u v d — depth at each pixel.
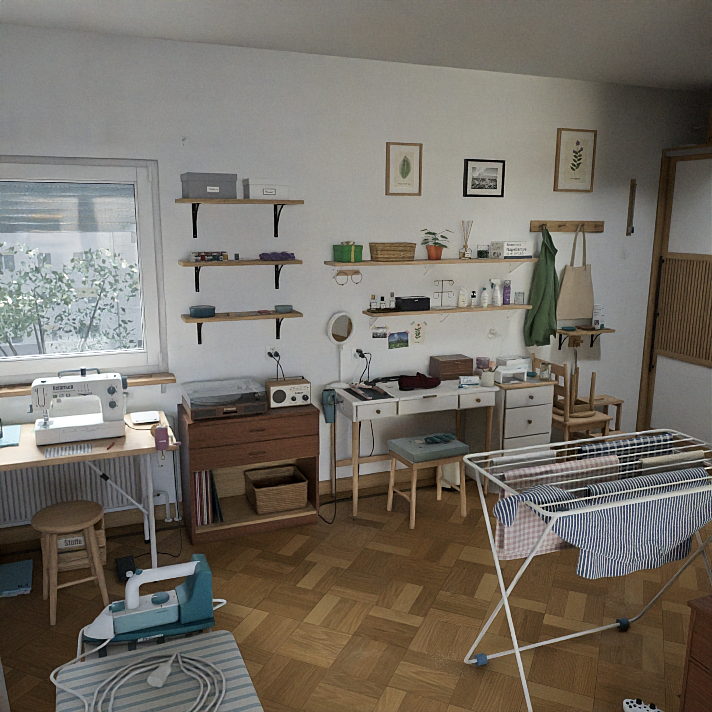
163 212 3.754
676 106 4.954
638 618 3.024
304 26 3.332
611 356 5.183
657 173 5.008
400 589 3.323
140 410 3.917
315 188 4.053
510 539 2.384
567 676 2.700
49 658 2.793
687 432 5.033
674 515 2.366
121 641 1.467
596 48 3.736
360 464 4.536
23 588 3.270
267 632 2.975
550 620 3.074
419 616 3.100
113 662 1.388
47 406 3.153
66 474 3.706
